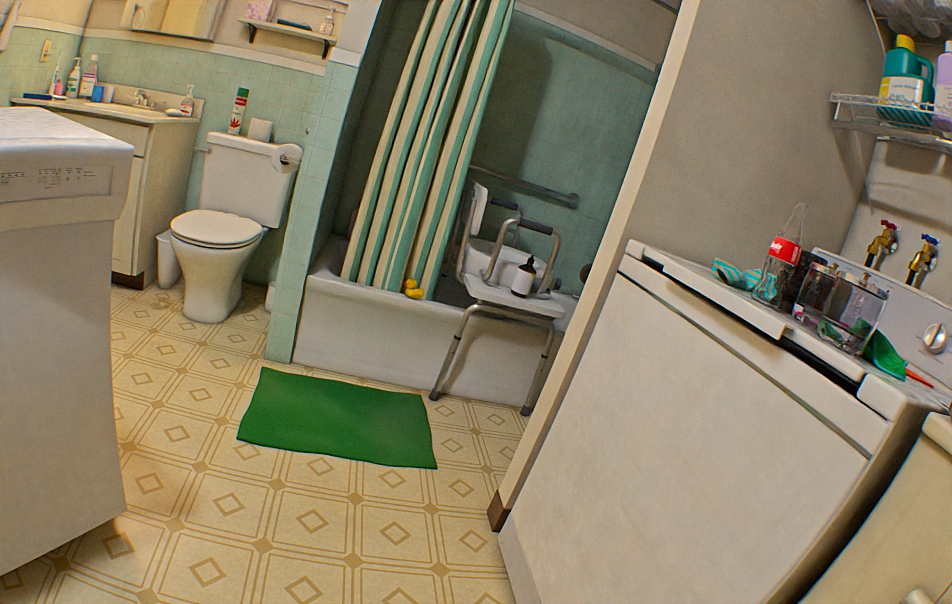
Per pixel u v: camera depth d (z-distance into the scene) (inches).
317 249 73.58
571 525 35.88
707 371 26.30
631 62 91.61
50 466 23.64
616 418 34.24
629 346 34.97
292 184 86.20
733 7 33.80
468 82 65.54
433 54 62.85
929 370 26.16
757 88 37.06
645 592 25.40
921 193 35.15
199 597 30.24
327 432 58.14
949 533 10.41
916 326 28.76
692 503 24.39
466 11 60.78
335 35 80.17
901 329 30.12
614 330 37.54
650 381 31.46
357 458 55.23
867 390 15.80
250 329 76.32
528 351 78.76
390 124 65.82
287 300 66.72
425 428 66.38
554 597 34.77
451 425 69.80
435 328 74.18
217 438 49.34
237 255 68.30
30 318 20.29
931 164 33.63
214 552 35.21
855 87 38.62
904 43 30.74
